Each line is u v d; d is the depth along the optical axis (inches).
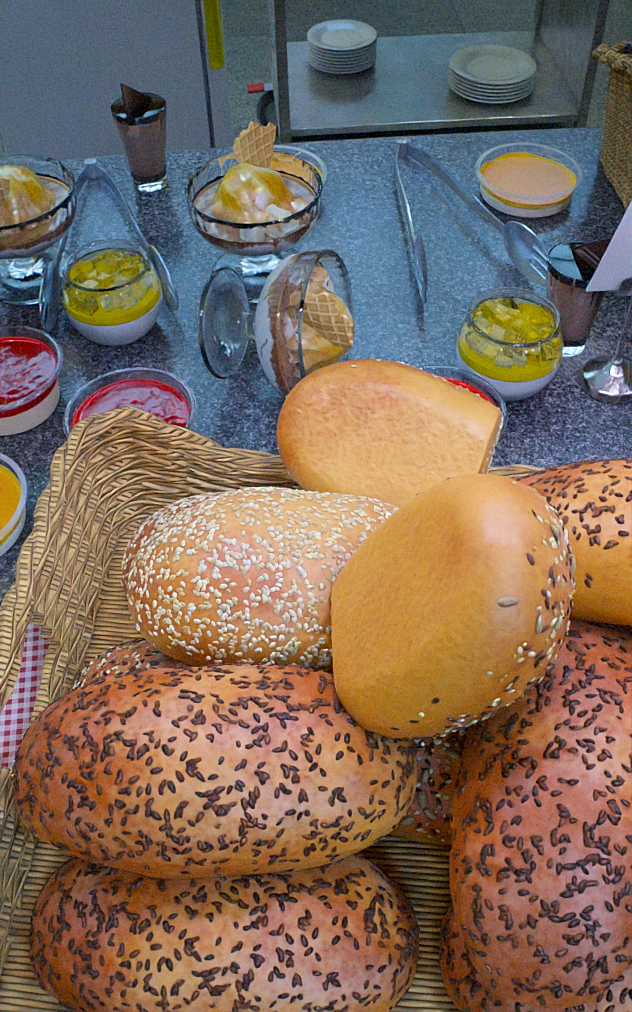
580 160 37.58
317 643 18.28
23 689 22.95
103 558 24.40
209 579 18.03
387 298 32.17
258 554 18.17
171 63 70.95
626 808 14.92
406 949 17.26
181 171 37.44
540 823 14.88
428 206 35.61
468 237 34.32
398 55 97.24
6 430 28.11
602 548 16.80
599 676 16.47
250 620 17.97
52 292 31.87
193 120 74.99
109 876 17.27
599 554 16.84
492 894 14.77
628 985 15.67
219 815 15.68
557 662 16.86
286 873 17.14
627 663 16.95
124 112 34.16
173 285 30.48
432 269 33.15
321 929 16.56
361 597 16.94
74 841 16.23
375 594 16.53
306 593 18.04
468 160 37.64
